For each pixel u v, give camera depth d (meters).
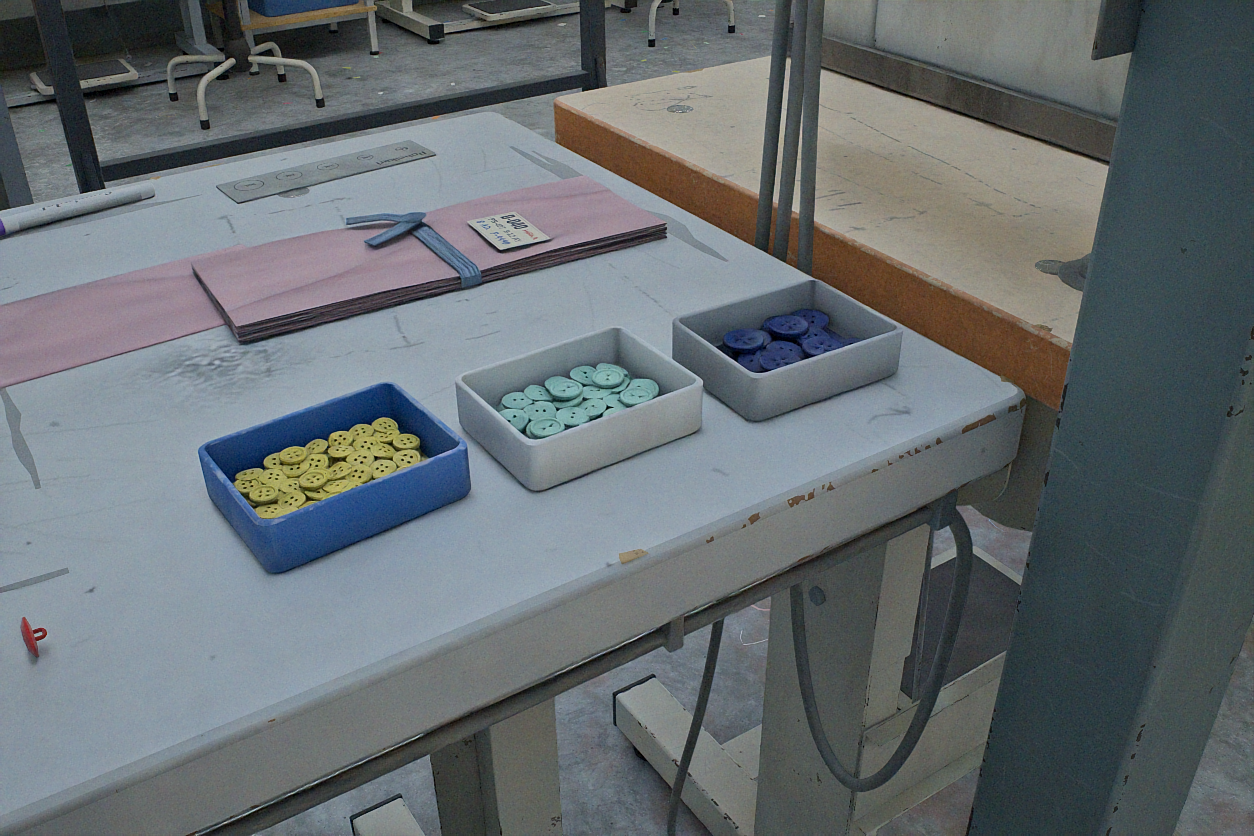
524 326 0.612
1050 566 0.554
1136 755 0.549
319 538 0.442
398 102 3.576
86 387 0.564
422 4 4.757
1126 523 0.507
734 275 0.662
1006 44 0.880
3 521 0.471
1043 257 0.679
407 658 0.402
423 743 0.470
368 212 0.753
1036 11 0.849
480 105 2.364
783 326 0.578
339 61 4.007
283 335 0.607
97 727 0.374
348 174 0.810
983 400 0.542
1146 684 0.524
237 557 0.449
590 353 0.554
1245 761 1.322
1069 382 0.512
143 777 0.361
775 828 1.116
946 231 0.714
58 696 0.386
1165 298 0.458
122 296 0.648
